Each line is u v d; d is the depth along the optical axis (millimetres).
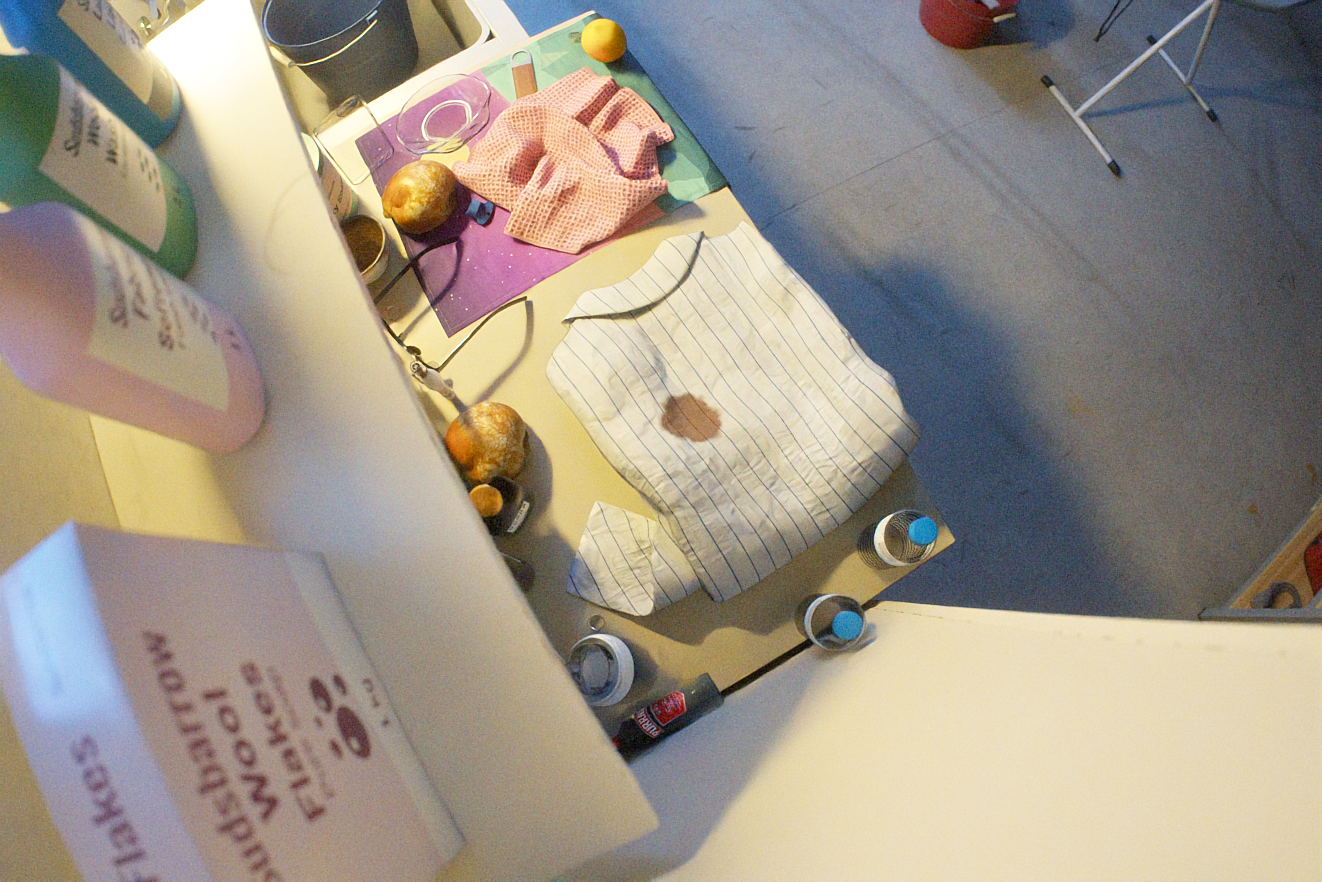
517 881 387
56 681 190
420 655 408
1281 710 183
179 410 341
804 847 336
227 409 382
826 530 857
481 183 915
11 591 194
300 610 353
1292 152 2009
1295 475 1811
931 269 1888
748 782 493
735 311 907
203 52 479
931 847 265
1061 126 1976
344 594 413
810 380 866
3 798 204
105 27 345
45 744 186
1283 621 1377
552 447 894
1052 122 1977
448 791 395
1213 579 1761
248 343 430
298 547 417
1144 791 204
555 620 862
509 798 395
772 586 870
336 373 434
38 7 276
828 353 839
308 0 1133
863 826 323
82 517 377
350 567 415
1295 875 116
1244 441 1826
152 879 180
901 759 378
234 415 391
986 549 1774
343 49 1046
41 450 357
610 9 2018
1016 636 452
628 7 2020
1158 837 175
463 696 405
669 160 954
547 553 874
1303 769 149
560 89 963
